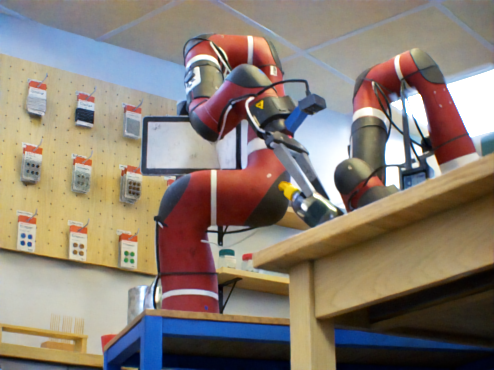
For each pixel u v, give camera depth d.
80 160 3.554
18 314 3.320
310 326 1.754
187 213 2.311
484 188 1.446
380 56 3.994
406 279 1.584
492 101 4.380
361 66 4.079
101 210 3.598
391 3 3.594
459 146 2.434
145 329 2.062
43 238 3.427
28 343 3.309
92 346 3.447
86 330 3.452
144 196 3.726
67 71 3.689
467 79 4.170
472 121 4.592
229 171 2.345
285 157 1.963
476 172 1.413
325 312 1.742
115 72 3.855
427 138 2.774
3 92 3.503
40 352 2.771
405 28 3.772
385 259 1.637
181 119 2.492
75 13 3.647
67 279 3.469
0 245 3.323
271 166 2.342
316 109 2.003
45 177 3.503
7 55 3.556
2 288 3.314
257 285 3.851
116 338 2.338
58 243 3.456
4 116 3.477
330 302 1.736
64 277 3.464
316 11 3.652
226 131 2.144
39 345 3.330
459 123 2.450
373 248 1.668
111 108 3.756
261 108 2.039
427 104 2.460
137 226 3.668
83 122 3.616
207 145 2.469
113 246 3.583
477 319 1.876
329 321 1.783
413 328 1.945
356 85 2.579
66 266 3.482
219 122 2.108
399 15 3.667
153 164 2.447
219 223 2.336
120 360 2.384
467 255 1.480
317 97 1.989
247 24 3.744
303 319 1.772
